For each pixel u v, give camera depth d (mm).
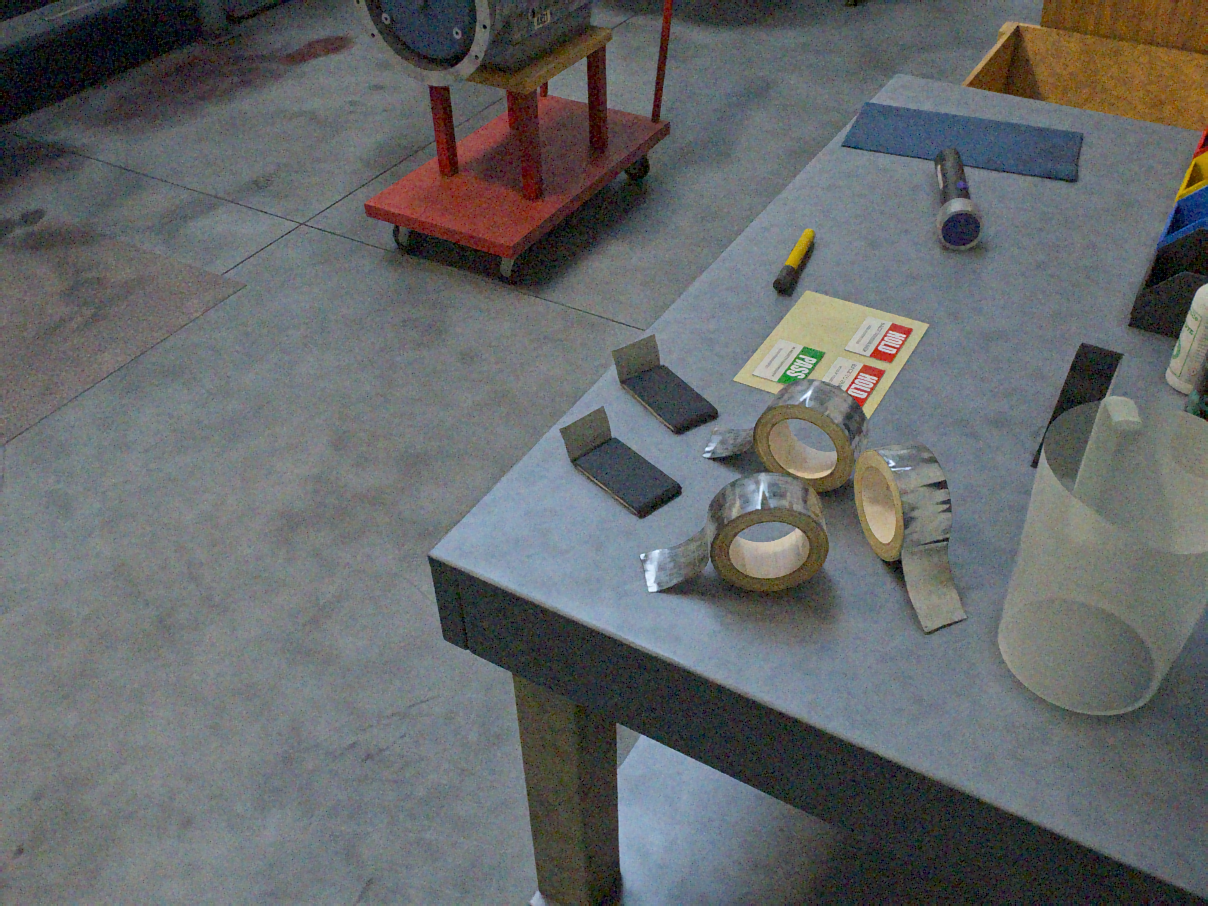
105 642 2029
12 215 3292
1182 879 698
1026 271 1253
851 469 939
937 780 759
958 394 1083
